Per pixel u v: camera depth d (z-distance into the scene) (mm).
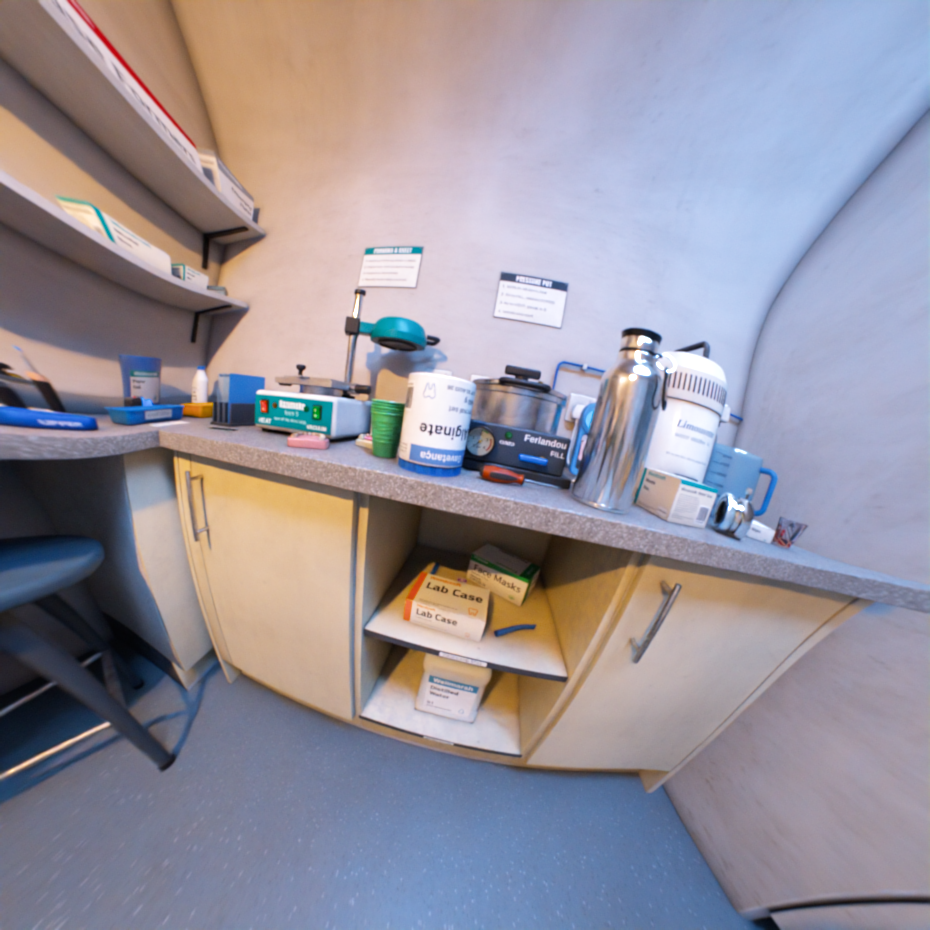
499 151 596
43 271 510
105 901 383
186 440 454
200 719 604
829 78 492
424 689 692
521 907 407
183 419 646
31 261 502
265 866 402
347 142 649
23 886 399
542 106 551
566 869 452
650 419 350
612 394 365
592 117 540
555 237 669
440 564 907
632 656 455
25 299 499
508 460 511
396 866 425
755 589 373
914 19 477
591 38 516
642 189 563
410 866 428
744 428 678
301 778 558
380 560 617
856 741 367
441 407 389
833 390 447
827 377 459
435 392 383
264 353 937
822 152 510
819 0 480
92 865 403
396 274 784
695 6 493
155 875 393
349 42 592
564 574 721
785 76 496
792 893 414
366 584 553
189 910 374
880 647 358
